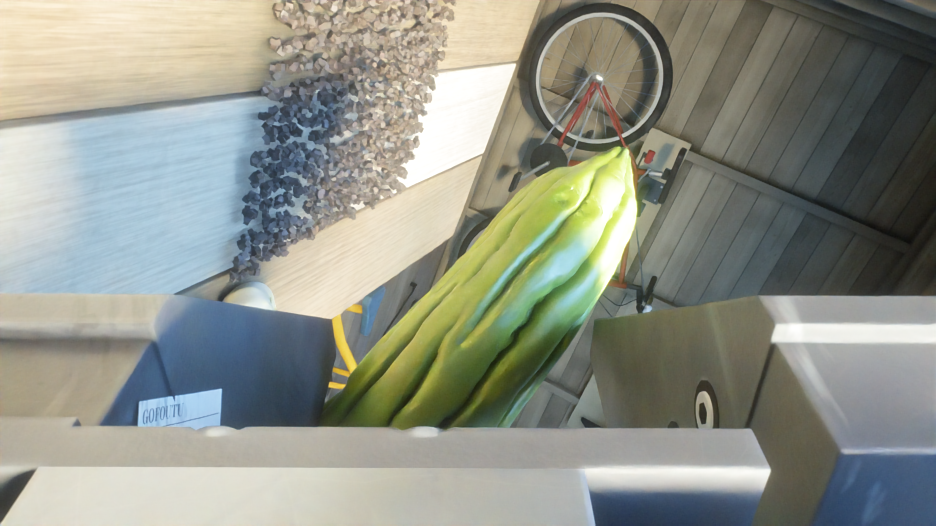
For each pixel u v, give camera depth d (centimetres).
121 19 22.7
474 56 55.4
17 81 20.4
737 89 337.5
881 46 310.5
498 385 14.4
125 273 28.7
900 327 6.7
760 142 340.6
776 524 6.7
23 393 6.1
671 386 10.0
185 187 29.7
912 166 319.7
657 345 10.7
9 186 21.8
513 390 14.6
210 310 8.3
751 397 7.2
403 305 387.7
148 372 6.7
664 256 374.8
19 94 20.6
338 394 15.3
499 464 5.0
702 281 371.2
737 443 5.2
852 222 331.5
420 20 41.0
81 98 22.7
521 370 14.7
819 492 5.9
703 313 8.7
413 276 382.8
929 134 313.5
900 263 329.0
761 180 343.5
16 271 23.5
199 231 32.1
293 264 42.7
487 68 59.8
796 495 6.3
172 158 28.1
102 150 24.6
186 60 26.3
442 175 62.0
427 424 13.9
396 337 14.8
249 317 9.8
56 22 20.7
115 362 6.5
